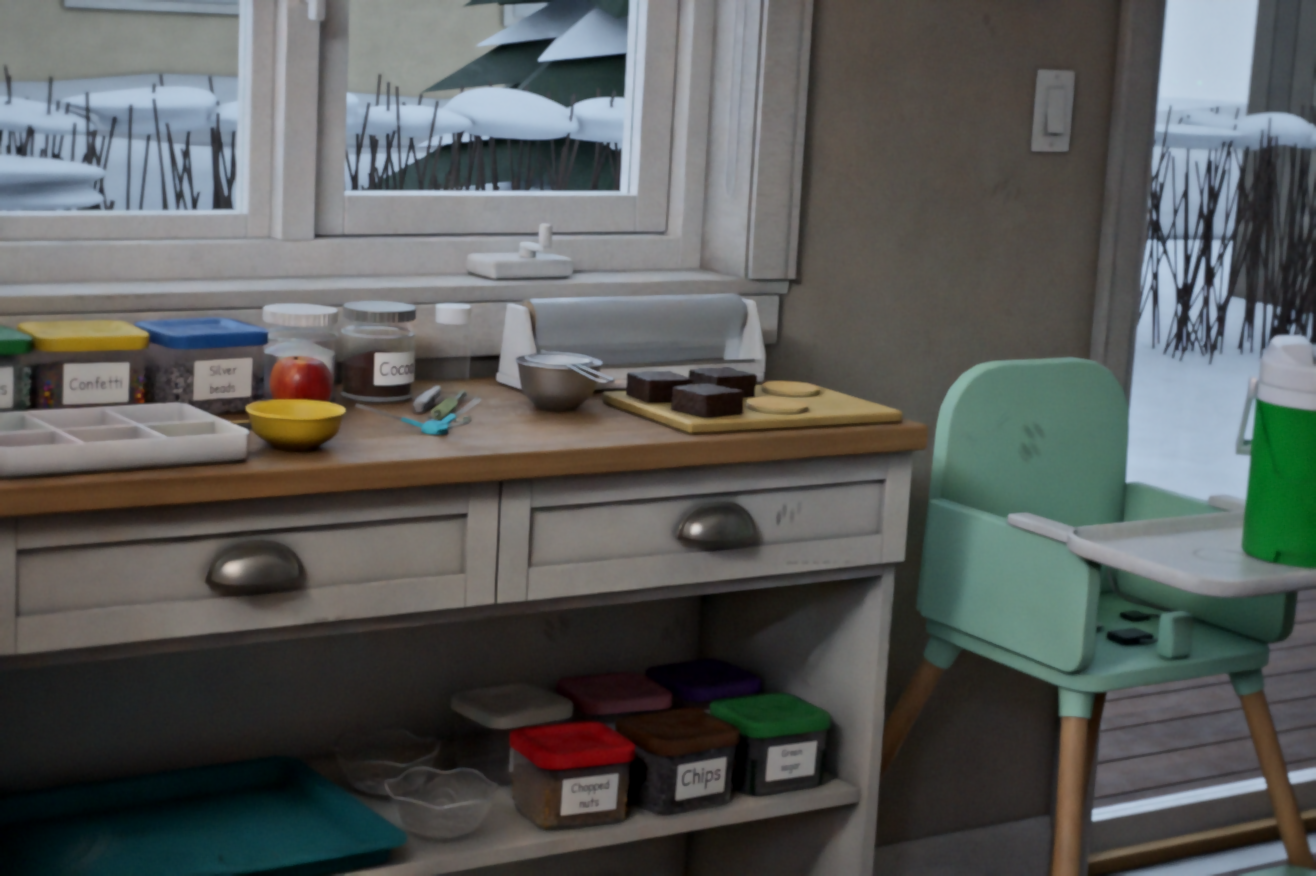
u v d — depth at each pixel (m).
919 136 3.226
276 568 2.327
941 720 3.449
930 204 3.259
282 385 2.538
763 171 3.085
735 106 3.106
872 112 3.176
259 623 2.356
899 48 3.180
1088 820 3.653
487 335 2.907
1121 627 3.048
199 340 2.521
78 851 2.515
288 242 2.871
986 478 3.067
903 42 3.182
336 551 2.396
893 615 3.362
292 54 2.828
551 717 2.809
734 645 3.079
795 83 3.084
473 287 2.893
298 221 2.872
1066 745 2.841
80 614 2.253
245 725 2.812
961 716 3.469
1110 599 3.191
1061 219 3.393
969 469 3.048
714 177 3.157
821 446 2.663
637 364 2.863
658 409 2.667
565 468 2.486
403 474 2.383
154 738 2.752
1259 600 3.009
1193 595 3.106
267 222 2.883
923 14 3.191
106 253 2.750
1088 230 3.425
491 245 3.021
